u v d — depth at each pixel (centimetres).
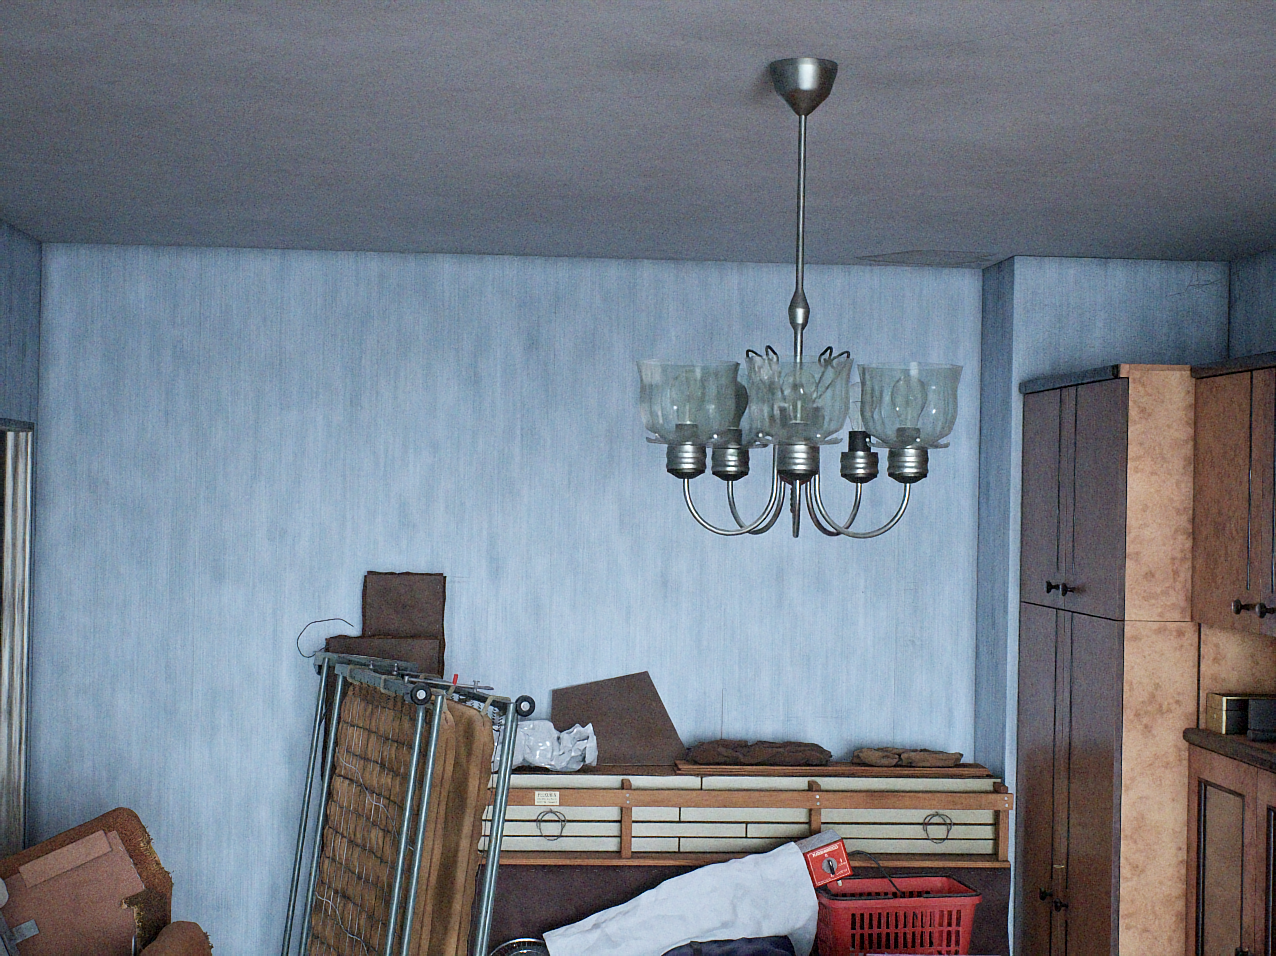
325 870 556.7
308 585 624.1
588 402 630.8
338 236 590.2
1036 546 583.8
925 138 411.3
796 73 338.4
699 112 388.1
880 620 637.2
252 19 318.2
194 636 621.4
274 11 312.6
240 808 622.1
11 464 609.8
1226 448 489.4
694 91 368.0
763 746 595.2
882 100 372.9
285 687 623.4
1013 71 345.5
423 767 494.1
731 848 588.6
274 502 623.5
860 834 591.2
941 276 639.3
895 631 637.5
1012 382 602.2
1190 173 448.2
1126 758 510.1
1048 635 569.9
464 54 340.7
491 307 628.7
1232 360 482.7
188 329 621.8
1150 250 585.4
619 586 631.2
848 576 636.5
